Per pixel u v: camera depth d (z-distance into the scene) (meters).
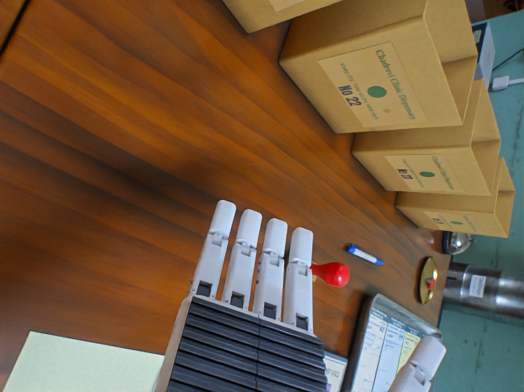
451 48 0.403
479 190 0.509
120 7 0.265
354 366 0.557
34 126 0.232
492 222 0.587
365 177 0.565
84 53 0.250
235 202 0.367
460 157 0.440
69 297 0.257
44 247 0.242
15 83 0.222
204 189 0.336
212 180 0.342
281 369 0.162
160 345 0.316
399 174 0.542
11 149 0.224
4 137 0.221
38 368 0.245
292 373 0.163
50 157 0.240
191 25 0.310
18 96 0.224
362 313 0.586
